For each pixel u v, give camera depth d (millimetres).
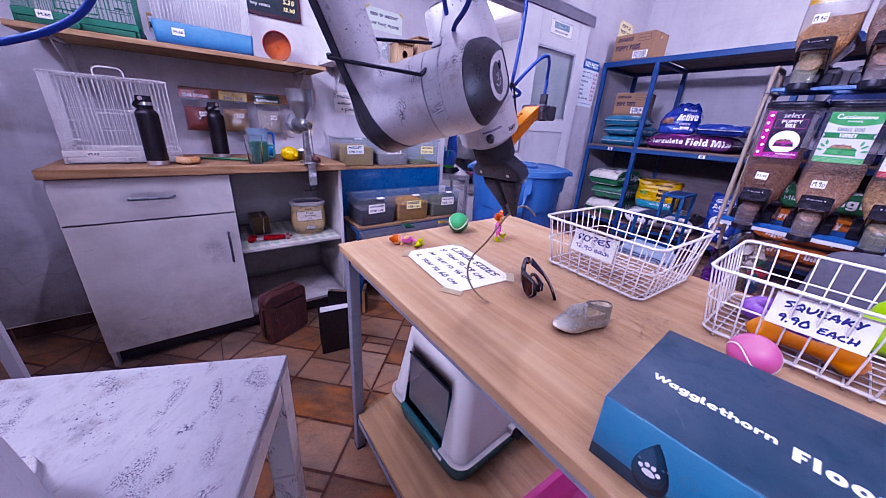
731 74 3311
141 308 1392
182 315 1492
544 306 622
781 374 476
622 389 324
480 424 828
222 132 1617
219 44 1429
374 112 364
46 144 1407
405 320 1880
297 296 1673
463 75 311
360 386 1034
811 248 2561
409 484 870
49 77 1237
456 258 818
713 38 3377
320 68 1675
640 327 572
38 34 226
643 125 3277
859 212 2330
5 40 221
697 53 2832
